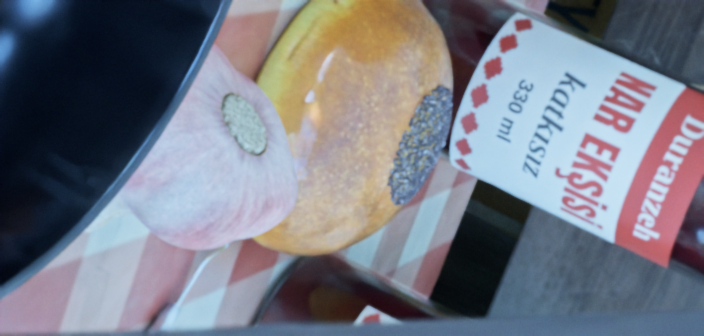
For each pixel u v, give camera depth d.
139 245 0.442
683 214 0.503
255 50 0.452
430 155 0.486
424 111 0.473
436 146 0.488
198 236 0.367
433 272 0.719
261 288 0.539
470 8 0.540
